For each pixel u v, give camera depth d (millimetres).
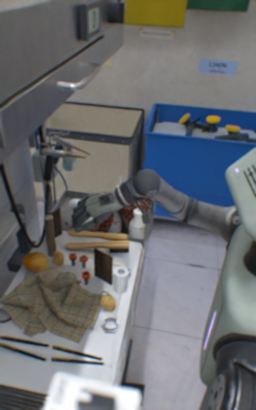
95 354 876
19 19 351
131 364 1851
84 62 566
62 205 1494
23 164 1417
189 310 2153
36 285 1042
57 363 856
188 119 2652
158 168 2460
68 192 1531
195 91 2727
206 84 2680
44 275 1041
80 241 1236
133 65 2712
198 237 2739
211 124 2617
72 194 1533
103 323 932
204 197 2517
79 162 2582
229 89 2666
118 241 1181
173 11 2259
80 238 1249
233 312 547
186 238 2725
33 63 397
